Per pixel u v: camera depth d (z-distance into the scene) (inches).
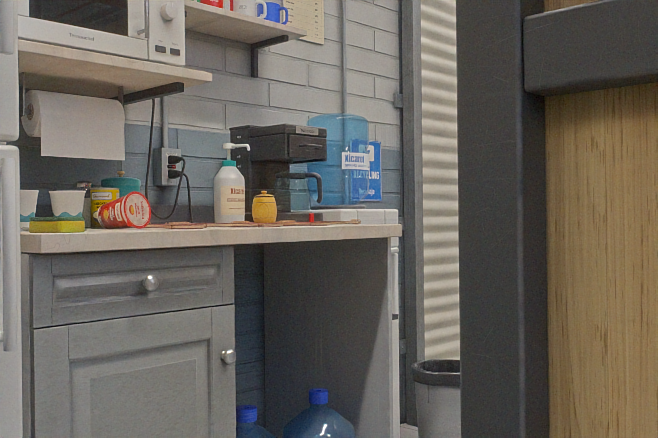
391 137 122.69
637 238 13.93
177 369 63.12
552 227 15.16
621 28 13.03
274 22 91.06
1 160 48.65
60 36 63.34
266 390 100.56
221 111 95.67
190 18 86.34
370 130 118.48
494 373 14.83
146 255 60.87
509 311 14.57
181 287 63.83
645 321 13.84
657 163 13.66
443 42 131.74
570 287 14.89
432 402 101.30
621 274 14.15
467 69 15.22
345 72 112.72
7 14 48.56
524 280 14.45
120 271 59.26
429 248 127.91
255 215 72.38
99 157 71.59
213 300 66.05
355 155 97.49
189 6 81.50
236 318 97.25
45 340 54.33
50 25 62.68
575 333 14.82
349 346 89.50
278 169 94.00
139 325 60.31
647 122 13.78
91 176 81.83
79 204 65.90
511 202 14.52
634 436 14.00
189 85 75.77
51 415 54.62
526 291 14.50
